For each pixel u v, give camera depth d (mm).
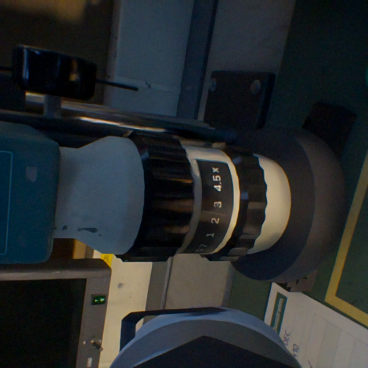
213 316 157
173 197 215
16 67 256
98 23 676
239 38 599
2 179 184
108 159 213
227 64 622
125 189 209
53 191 196
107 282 584
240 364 121
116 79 674
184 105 713
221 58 635
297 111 500
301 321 488
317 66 476
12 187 187
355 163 432
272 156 271
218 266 633
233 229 242
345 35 447
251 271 286
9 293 533
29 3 631
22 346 561
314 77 480
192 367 120
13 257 197
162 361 123
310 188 244
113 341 821
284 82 519
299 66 499
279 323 518
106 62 699
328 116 425
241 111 569
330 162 249
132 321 164
